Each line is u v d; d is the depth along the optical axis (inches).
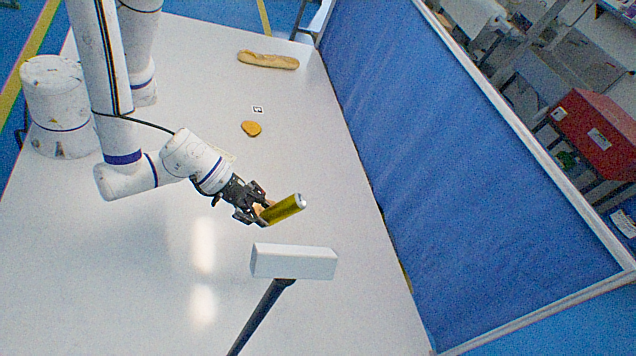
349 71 73.40
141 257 40.95
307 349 40.88
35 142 43.61
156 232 43.52
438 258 47.52
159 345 35.95
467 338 41.91
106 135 31.77
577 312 101.89
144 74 42.64
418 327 47.93
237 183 36.45
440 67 49.14
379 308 47.70
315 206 55.38
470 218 42.95
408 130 55.03
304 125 67.57
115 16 28.37
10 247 36.89
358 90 69.27
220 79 67.56
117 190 33.79
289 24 155.40
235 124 60.97
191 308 39.30
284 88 73.16
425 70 51.52
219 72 68.86
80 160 46.17
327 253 14.90
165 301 38.82
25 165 43.13
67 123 42.43
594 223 29.44
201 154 34.13
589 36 138.90
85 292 36.66
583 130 115.54
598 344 96.65
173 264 41.73
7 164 70.99
